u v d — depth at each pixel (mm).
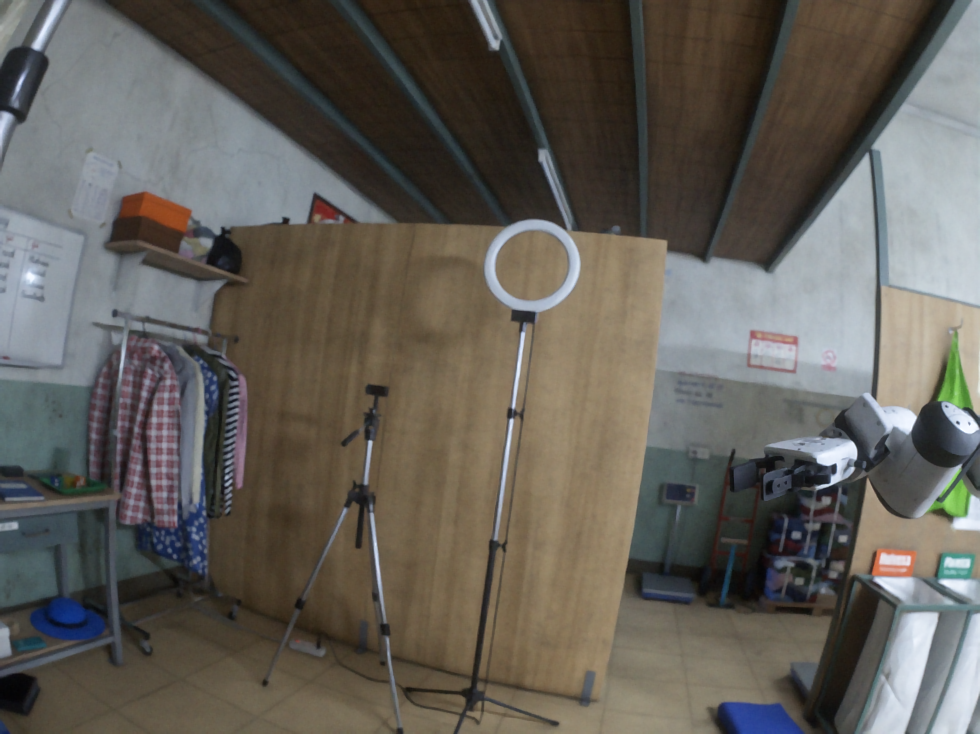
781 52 1675
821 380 4414
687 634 3289
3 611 1567
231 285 2850
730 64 1960
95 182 1907
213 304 2891
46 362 1822
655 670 2716
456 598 2487
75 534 1593
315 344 2703
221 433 2356
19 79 164
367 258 2662
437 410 2545
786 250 3893
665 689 2482
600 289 2407
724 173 3044
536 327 2462
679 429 4687
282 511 2709
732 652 2986
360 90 2636
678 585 4147
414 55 2275
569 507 2395
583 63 2201
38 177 1591
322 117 2969
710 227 4001
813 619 3592
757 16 1594
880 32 1407
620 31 1910
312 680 2157
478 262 2535
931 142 4147
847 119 2081
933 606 1543
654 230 4321
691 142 2759
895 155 4258
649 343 2351
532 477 2436
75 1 1408
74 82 1603
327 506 2650
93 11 1530
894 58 1516
